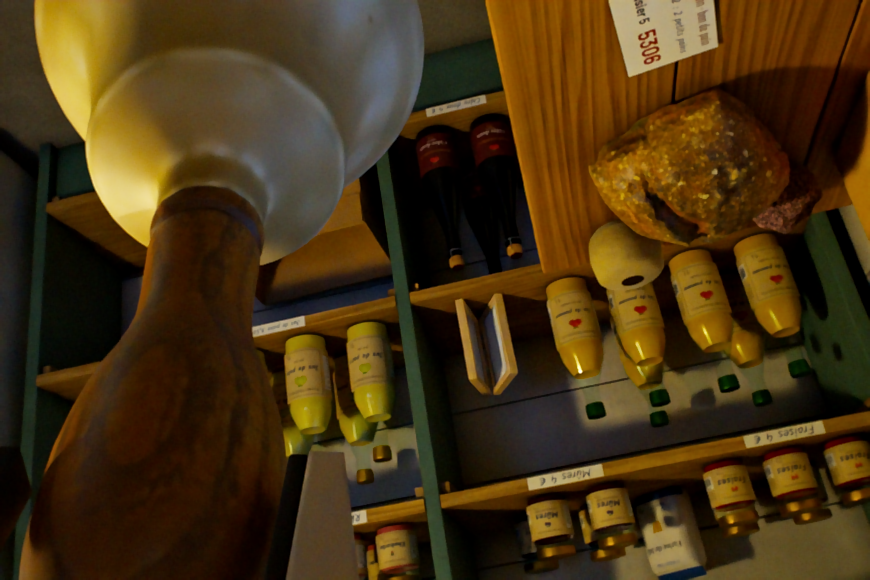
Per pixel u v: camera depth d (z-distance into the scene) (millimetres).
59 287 1918
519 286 1670
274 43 145
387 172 1801
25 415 1731
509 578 1738
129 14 152
